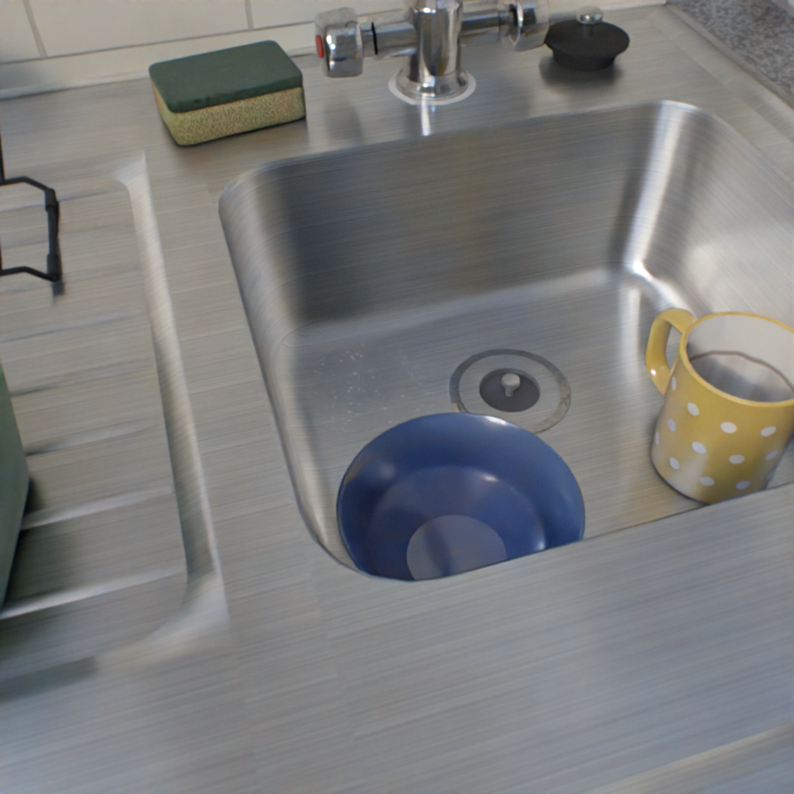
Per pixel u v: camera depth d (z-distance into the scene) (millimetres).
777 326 529
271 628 335
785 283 566
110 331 465
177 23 626
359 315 666
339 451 586
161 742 305
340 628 335
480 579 350
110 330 465
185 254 500
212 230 516
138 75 640
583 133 625
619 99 622
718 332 545
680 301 676
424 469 539
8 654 336
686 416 518
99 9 604
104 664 328
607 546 360
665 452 552
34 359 450
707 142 617
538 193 647
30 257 511
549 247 683
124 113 615
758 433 498
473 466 541
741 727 307
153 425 417
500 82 642
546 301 691
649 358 590
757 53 662
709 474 532
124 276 497
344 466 577
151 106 622
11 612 347
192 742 305
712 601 342
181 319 461
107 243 519
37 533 375
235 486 383
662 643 330
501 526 531
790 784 290
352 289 654
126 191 558
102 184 564
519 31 608
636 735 305
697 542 361
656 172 654
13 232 528
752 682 318
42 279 484
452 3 585
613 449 585
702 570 352
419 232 638
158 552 368
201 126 577
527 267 690
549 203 656
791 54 660
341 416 608
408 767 298
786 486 381
